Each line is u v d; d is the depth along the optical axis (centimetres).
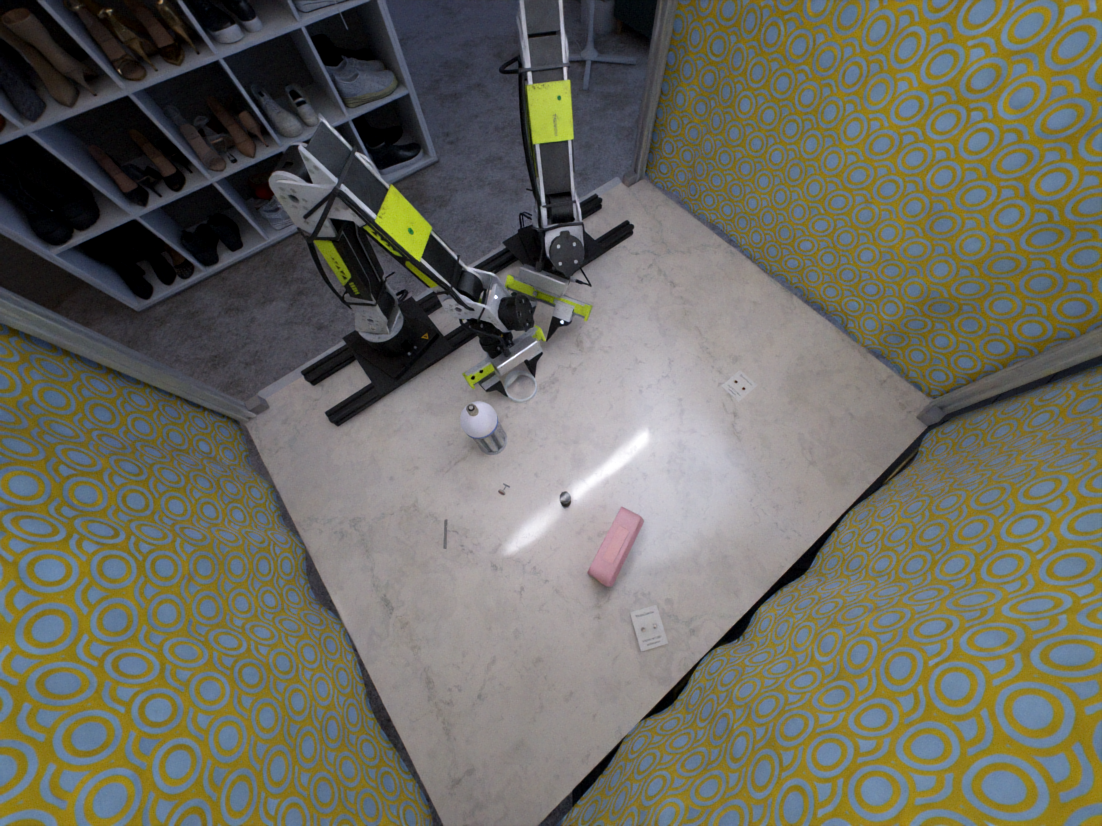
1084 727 22.7
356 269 57.7
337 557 71.0
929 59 52.2
